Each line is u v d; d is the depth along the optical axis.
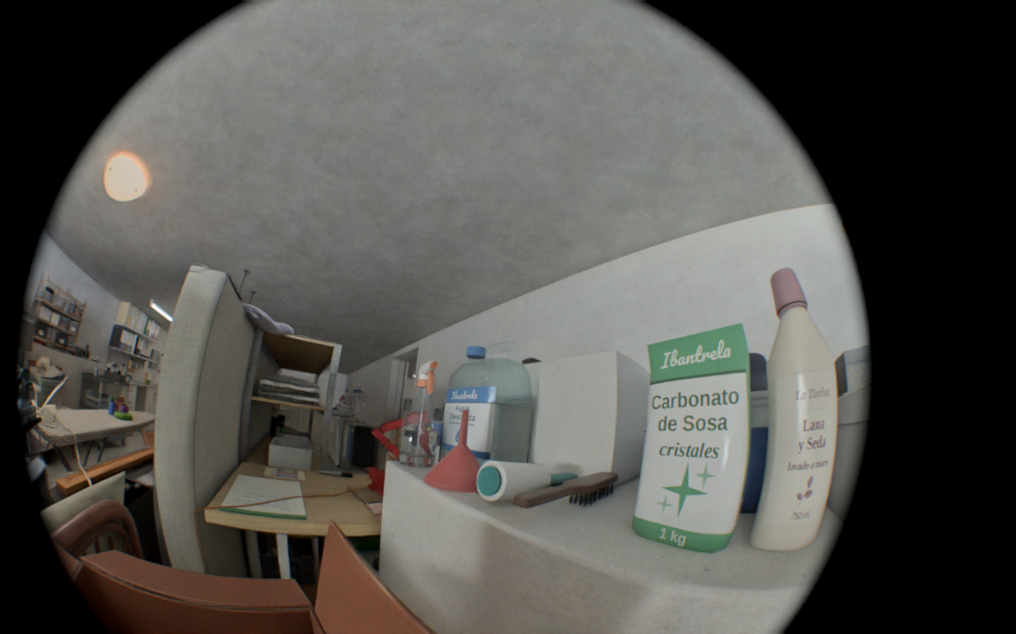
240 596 0.126
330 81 0.386
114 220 0.484
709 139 0.269
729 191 0.405
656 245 0.941
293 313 2.560
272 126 0.509
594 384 0.442
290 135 0.578
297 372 6.586
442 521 0.338
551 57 0.276
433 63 0.359
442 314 2.344
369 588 0.107
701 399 0.156
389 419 3.898
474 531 0.279
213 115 0.331
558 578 0.171
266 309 2.448
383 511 0.533
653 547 0.151
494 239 1.233
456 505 0.320
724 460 0.120
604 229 0.972
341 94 0.448
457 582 0.280
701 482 0.135
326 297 2.128
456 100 0.499
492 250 1.331
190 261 1.319
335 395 7.091
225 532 0.552
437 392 2.627
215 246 1.211
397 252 1.434
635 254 1.055
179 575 0.111
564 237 1.109
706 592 0.065
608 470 0.382
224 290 0.460
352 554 0.131
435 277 1.701
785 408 0.079
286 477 0.761
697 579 0.081
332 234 1.256
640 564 0.130
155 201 0.597
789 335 0.078
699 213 0.617
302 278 1.774
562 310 1.475
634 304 1.064
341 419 4.552
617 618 0.110
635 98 0.303
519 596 0.197
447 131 0.631
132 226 0.659
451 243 1.312
